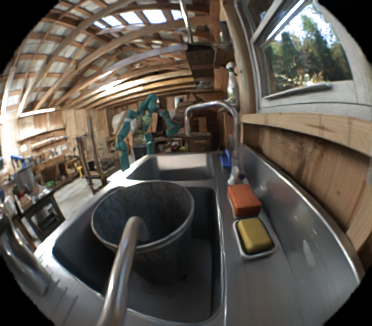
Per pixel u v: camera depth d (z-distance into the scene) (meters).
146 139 1.630
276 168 0.257
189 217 0.272
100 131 3.713
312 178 0.216
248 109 0.541
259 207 0.269
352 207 0.078
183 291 0.314
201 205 0.490
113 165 2.364
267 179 0.290
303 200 0.144
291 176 0.316
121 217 0.411
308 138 0.225
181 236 0.262
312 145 0.212
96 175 1.975
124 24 1.163
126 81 4.419
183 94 5.023
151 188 0.471
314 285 0.053
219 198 0.380
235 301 0.107
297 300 0.061
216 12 0.626
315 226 0.104
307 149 0.234
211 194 0.453
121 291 0.052
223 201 0.364
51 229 0.734
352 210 0.076
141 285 0.327
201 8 0.675
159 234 0.523
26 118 1.243
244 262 0.174
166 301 0.271
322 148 0.177
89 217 0.340
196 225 0.532
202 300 0.273
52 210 1.464
